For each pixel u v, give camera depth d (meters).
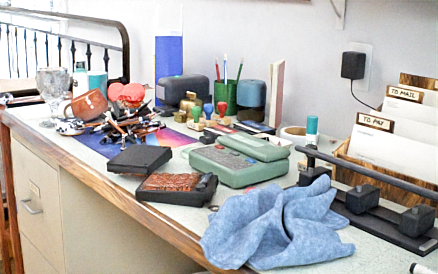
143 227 1.445
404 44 1.141
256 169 0.984
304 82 1.393
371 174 0.820
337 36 1.284
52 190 1.296
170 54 1.548
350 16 1.244
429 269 0.672
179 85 1.461
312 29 1.343
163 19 1.867
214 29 1.653
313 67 1.360
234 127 1.355
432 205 0.866
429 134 0.957
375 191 0.857
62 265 1.332
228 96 1.477
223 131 1.279
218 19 1.630
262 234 0.717
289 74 1.431
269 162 1.010
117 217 1.380
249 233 0.723
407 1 1.117
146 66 2.004
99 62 2.311
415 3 1.103
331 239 0.770
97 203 1.329
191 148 1.178
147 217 0.882
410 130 0.987
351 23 1.245
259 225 0.718
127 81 2.028
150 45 1.960
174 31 1.694
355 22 1.235
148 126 1.253
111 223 1.371
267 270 0.700
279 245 0.743
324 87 1.342
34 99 1.710
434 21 1.075
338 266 0.712
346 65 1.221
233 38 1.589
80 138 1.246
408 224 0.763
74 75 1.413
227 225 0.755
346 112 1.298
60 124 1.257
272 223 0.720
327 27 1.304
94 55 2.341
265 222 0.718
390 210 0.858
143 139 1.211
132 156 1.028
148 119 1.224
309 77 1.376
